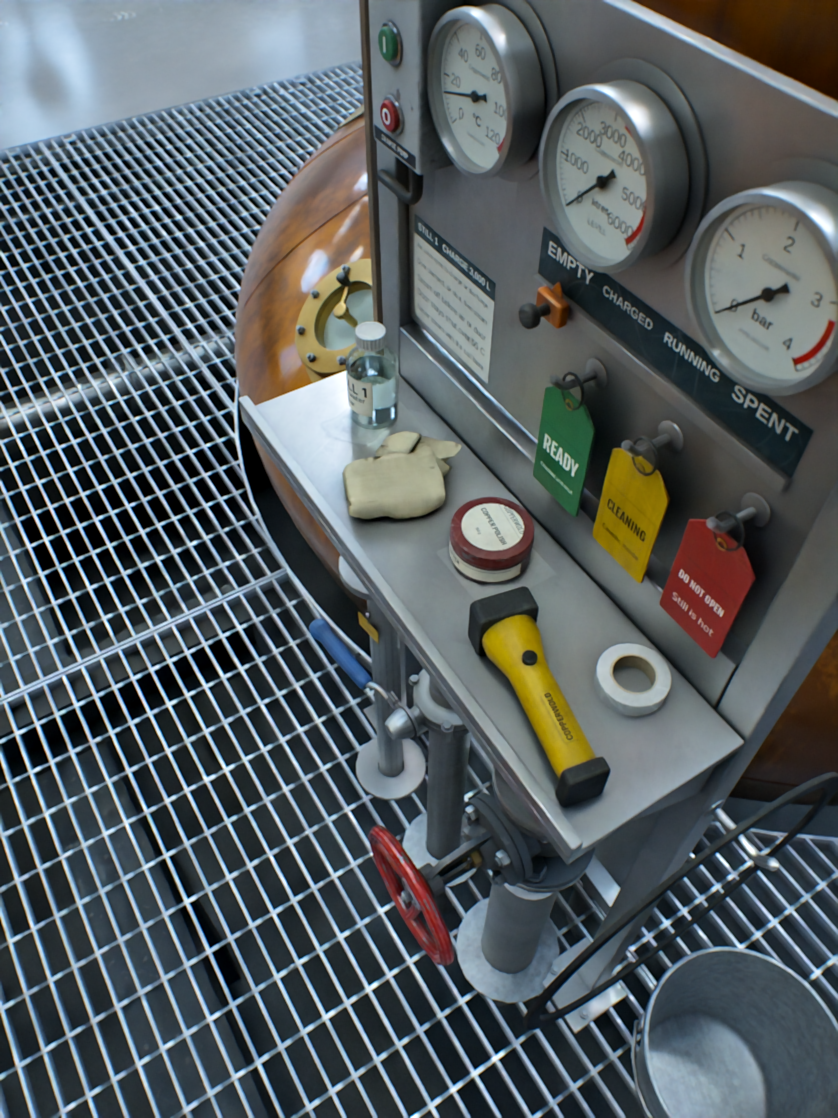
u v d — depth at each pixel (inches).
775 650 27.42
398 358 42.86
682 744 30.72
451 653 33.07
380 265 41.72
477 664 32.77
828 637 26.90
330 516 36.37
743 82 20.69
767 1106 54.33
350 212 77.96
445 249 35.70
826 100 19.45
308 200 84.53
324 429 40.84
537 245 30.28
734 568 26.67
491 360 36.26
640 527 30.08
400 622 33.38
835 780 40.25
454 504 37.88
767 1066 55.00
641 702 30.93
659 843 40.18
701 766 30.20
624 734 30.96
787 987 50.87
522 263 31.49
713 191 22.78
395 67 30.05
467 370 38.42
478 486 38.56
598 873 50.63
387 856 40.89
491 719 31.32
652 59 22.71
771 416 24.25
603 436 31.61
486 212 32.11
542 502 36.37
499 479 38.88
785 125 20.21
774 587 27.08
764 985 52.22
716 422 26.03
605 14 23.44
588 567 35.32
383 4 29.10
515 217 30.70
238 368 84.14
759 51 52.72
